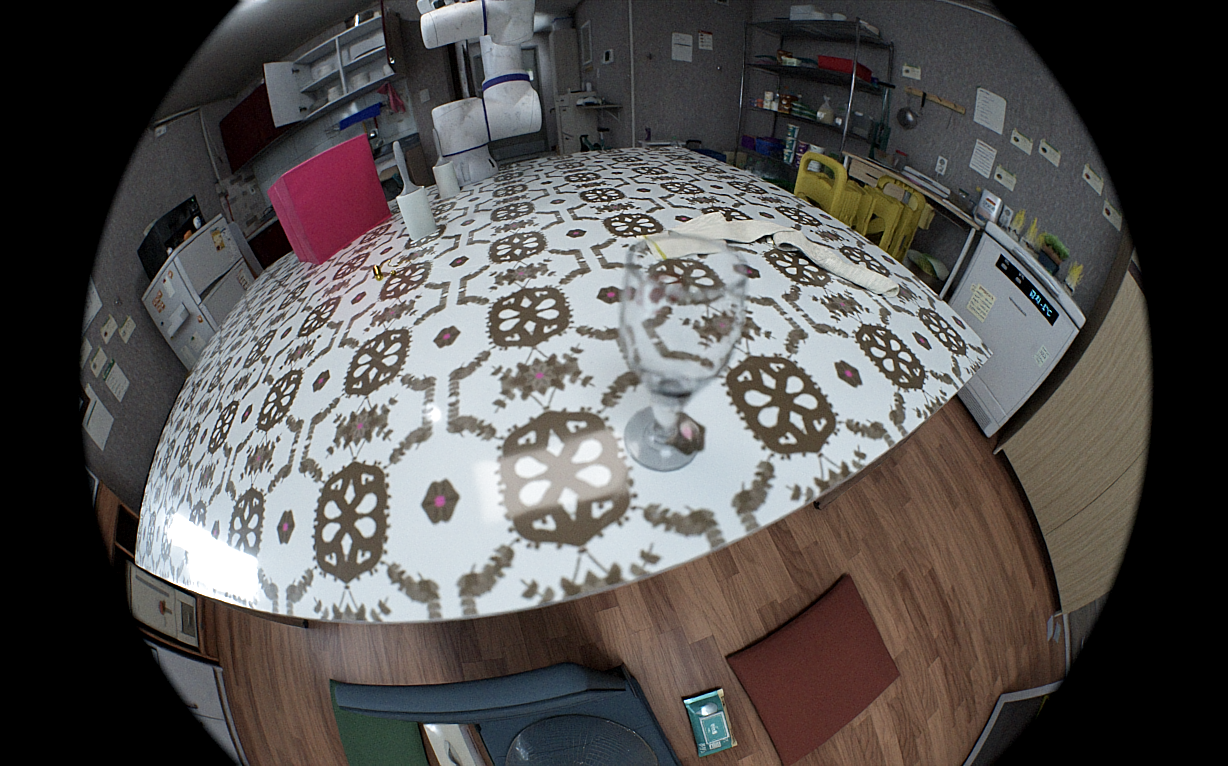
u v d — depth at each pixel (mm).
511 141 4491
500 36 387
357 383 285
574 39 2475
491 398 266
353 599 147
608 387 269
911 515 755
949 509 726
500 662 596
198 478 176
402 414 256
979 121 496
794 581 705
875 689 394
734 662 562
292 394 279
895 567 658
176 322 491
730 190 645
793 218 542
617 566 178
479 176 815
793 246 435
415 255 484
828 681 456
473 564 177
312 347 337
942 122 757
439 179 692
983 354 286
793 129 1661
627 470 221
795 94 1742
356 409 261
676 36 1686
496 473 220
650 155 929
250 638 377
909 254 1268
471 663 584
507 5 304
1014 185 499
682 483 212
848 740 325
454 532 190
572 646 637
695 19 1543
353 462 222
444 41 340
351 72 1074
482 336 320
